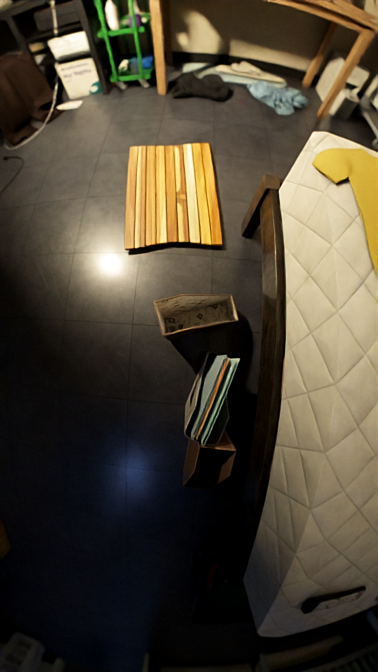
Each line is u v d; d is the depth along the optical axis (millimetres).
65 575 782
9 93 664
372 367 287
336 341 318
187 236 860
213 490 826
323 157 315
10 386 861
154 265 890
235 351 865
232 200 909
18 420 851
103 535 809
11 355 871
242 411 849
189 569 791
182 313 873
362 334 293
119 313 878
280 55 825
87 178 926
